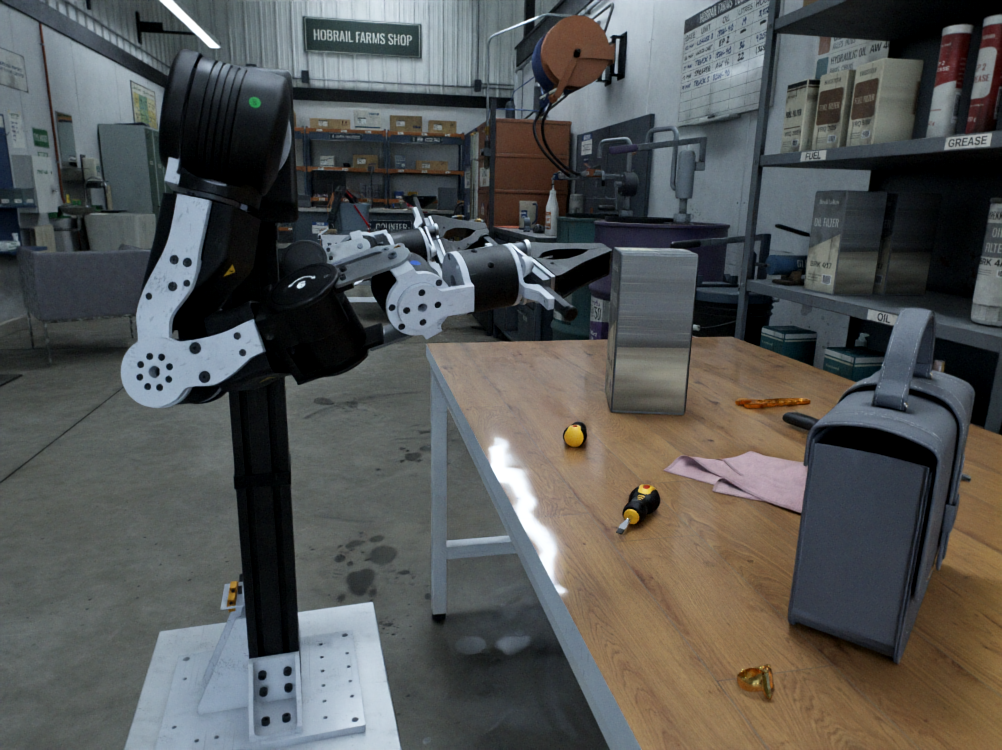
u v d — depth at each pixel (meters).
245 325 0.562
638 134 4.229
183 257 0.571
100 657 1.694
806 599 0.575
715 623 0.600
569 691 1.612
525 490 0.866
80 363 4.558
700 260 2.816
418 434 3.336
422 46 10.897
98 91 7.409
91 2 7.257
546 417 1.158
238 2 10.294
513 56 11.160
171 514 2.452
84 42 7.016
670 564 0.696
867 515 0.535
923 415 0.542
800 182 2.696
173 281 0.572
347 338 0.586
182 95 0.545
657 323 1.147
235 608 0.849
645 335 1.153
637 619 0.603
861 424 0.518
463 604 1.948
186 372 0.566
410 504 2.574
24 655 1.695
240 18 10.351
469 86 11.128
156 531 2.327
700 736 0.472
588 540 0.742
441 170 10.917
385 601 1.954
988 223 1.407
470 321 6.430
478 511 2.529
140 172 7.493
